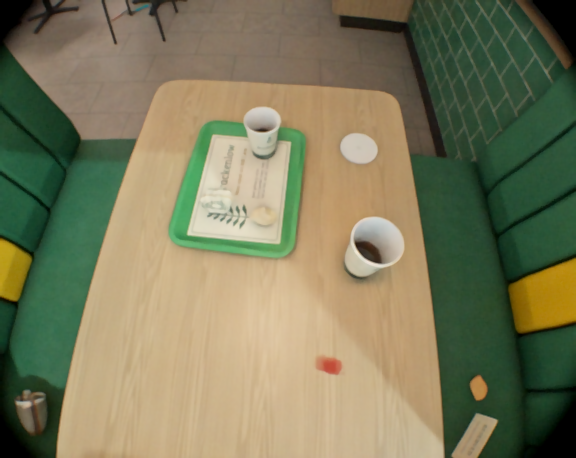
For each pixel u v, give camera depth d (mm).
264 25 2195
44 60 2033
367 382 520
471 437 694
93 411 483
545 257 744
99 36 2143
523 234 827
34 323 814
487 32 1181
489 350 817
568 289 661
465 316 856
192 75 1928
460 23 1400
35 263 895
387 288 594
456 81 1471
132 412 487
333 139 752
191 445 470
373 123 780
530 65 939
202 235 629
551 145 752
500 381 780
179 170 701
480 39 1240
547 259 738
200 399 502
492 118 1186
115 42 2074
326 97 816
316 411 499
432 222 984
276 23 2211
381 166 721
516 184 870
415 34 1986
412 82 1961
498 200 947
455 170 1086
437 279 901
